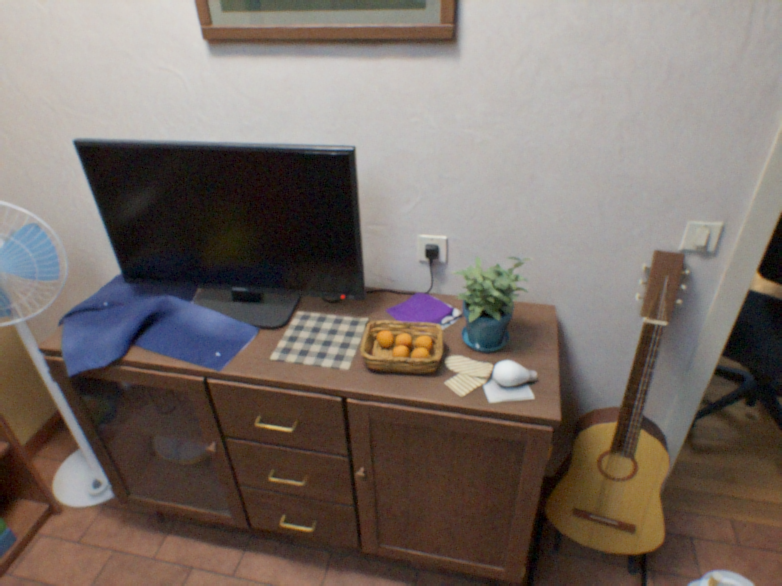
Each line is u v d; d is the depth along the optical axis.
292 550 1.891
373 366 1.342
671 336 1.560
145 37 1.397
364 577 1.806
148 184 1.398
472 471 1.376
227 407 1.437
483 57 1.249
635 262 1.455
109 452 1.720
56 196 1.766
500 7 1.184
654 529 1.621
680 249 1.407
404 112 1.361
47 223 1.842
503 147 1.357
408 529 1.588
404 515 1.552
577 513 1.685
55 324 2.141
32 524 1.938
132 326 1.457
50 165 1.699
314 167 1.293
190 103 1.475
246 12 1.295
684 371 1.619
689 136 1.249
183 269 1.541
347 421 1.452
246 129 1.482
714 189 1.303
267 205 1.374
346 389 1.312
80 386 1.616
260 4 1.278
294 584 1.794
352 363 1.386
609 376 1.690
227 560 1.869
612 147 1.300
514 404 1.254
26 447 2.219
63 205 1.781
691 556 1.827
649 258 1.439
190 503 1.850
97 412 1.698
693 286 1.457
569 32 1.182
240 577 1.822
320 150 1.266
